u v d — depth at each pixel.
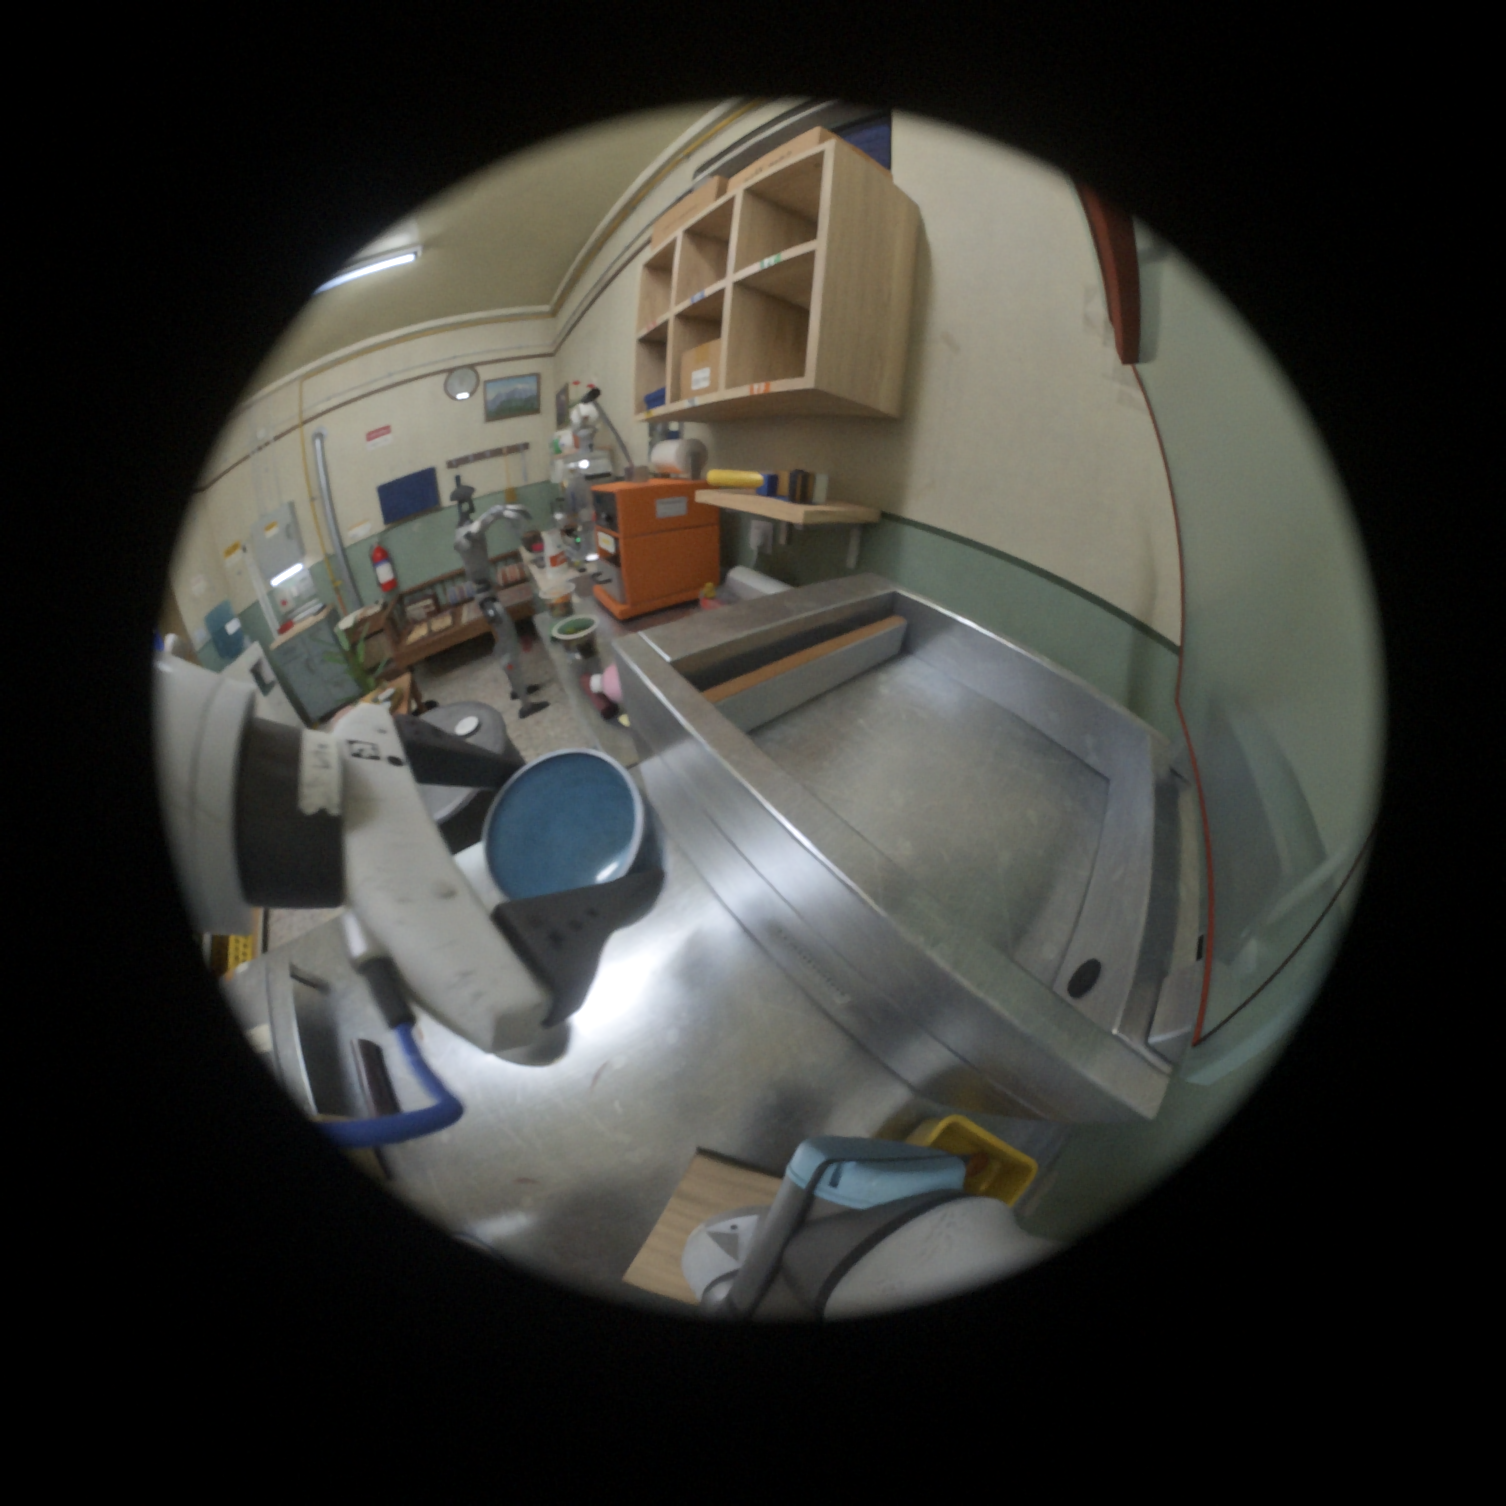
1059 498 0.356
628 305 0.790
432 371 1.024
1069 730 0.305
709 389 0.500
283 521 0.676
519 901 0.071
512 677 1.626
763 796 0.166
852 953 0.157
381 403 0.887
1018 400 0.320
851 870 0.138
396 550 1.618
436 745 0.111
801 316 0.418
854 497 0.630
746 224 0.227
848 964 0.168
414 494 1.468
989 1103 0.109
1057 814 0.248
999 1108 0.102
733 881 0.267
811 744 0.302
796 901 0.182
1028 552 0.432
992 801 0.260
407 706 1.018
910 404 0.448
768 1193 0.109
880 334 0.339
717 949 0.309
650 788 0.372
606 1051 0.210
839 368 0.350
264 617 0.828
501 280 0.684
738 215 0.207
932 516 0.531
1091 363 0.203
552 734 1.725
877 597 0.397
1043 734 0.333
